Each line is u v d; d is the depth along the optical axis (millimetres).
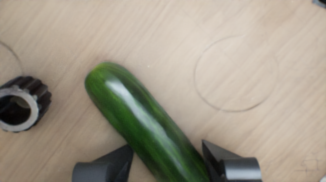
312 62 284
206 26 271
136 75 277
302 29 276
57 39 266
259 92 287
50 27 263
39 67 270
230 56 278
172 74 279
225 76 282
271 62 281
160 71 277
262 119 294
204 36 272
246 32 274
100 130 286
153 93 281
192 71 279
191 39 272
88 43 268
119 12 264
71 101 279
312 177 311
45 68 271
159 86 280
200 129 292
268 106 291
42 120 281
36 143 286
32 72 271
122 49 271
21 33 263
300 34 277
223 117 291
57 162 291
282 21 274
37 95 243
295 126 297
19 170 291
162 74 278
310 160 306
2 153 286
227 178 209
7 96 257
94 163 218
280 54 280
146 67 276
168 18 267
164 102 284
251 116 292
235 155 240
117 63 273
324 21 276
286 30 276
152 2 263
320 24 276
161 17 267
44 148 287
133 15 265
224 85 284
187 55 275
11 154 287
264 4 269
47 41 265
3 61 267
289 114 294
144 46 271
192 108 287
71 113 281
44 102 251
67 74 273
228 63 279
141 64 275
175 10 266
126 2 262
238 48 277
